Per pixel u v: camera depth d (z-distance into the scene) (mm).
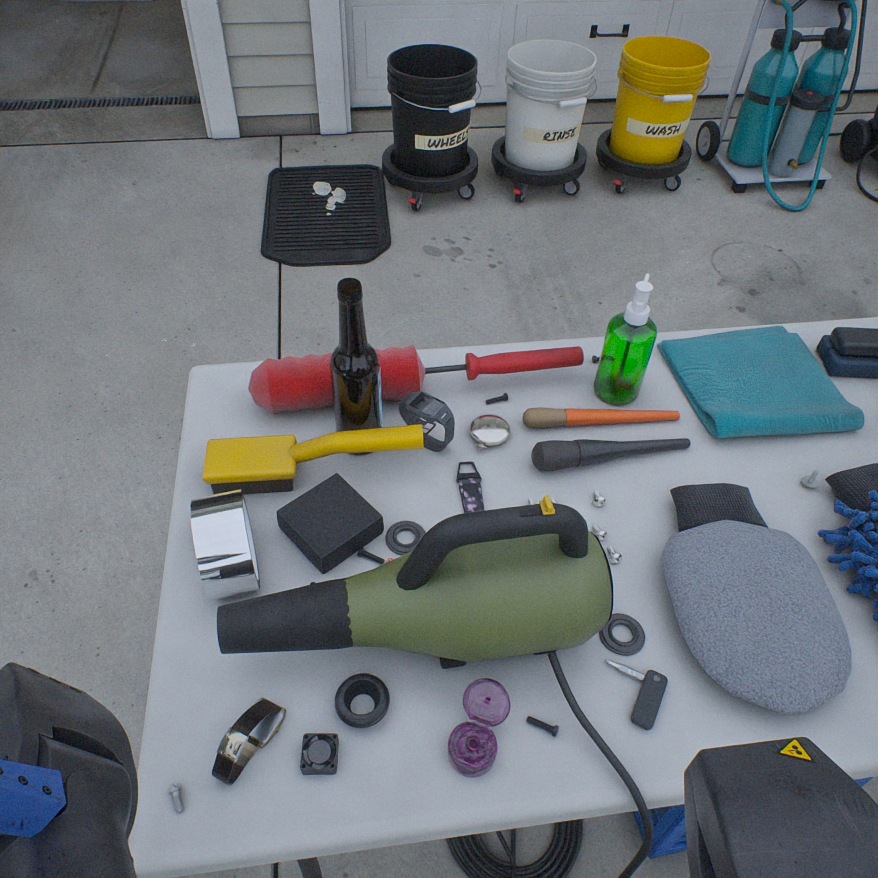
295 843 606
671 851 1261
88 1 4132
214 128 3003
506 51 3157
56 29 3834
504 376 993
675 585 743
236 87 2929
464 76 2386
